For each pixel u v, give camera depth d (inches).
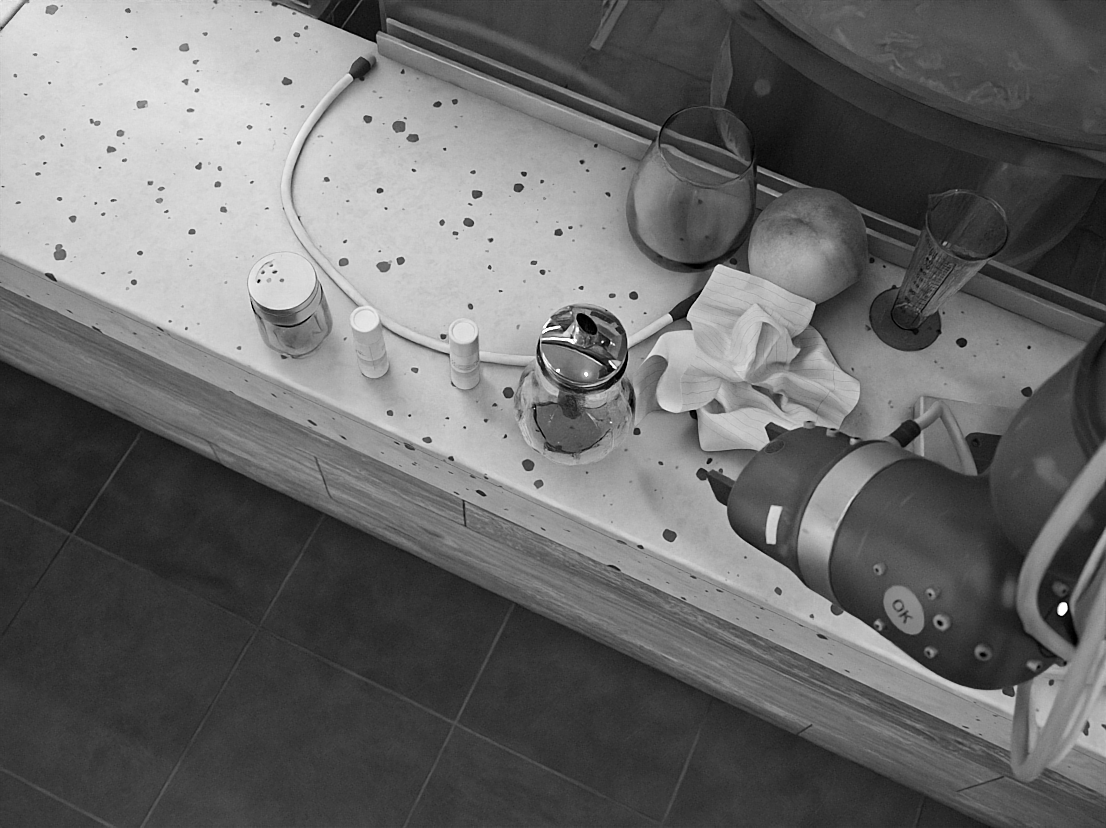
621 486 30.55
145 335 33.19
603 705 61.21
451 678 61.42
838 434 22.00
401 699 60.86
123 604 62.26
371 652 61.79
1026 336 32.98
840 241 30.72
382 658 61.69
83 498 64.59
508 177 34.42
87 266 32.54
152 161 34.08
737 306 31.65
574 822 58.73
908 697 30.86
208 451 64.57
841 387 30.98
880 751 56.73
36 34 35.82
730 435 30.12
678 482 30.67
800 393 31.26
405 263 33.05
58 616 61.84
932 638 18.19
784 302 31.30
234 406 55.10
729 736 60.84
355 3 39.43
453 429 31.00
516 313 32.54
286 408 33.20
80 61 35.47
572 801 59.15
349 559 63.84
